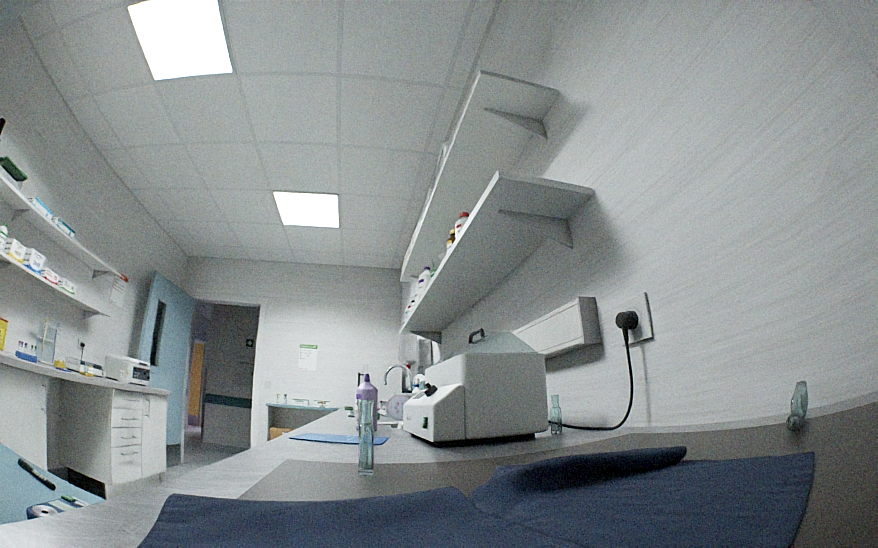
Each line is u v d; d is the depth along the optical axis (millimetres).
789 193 256
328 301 4004
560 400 786
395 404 1211
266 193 2693
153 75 1390
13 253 957
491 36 1377
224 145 2089
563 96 822
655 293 519
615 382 599
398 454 463
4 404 632
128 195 2394
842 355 169
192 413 6548
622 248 615
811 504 56
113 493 1394
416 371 2257
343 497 226
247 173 2417
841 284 181
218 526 118
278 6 1208
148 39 1156
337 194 2756
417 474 321
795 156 238
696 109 403
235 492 199
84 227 1815
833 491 50
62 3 670
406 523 159
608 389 617
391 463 384
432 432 547
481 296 1408
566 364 782
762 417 269
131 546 77
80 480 1403
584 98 726
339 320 3950
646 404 505
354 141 2183
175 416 2993
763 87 265
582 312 675
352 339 3901
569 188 700
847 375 156
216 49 1356
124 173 2164
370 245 3684
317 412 3525
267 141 2110
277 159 2299
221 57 1412
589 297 692
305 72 1617
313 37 1410
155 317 2757
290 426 3405
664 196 499
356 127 2060
